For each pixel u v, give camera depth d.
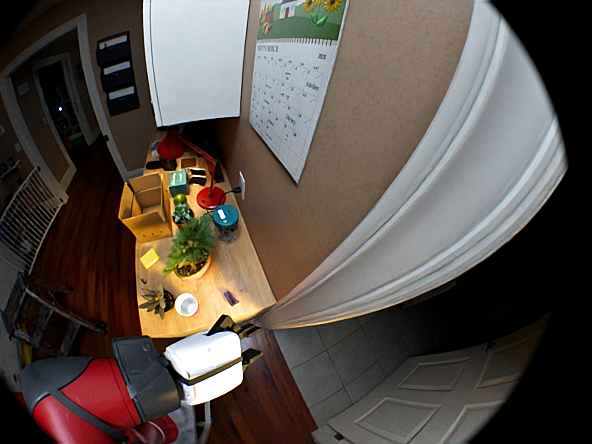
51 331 0.620
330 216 0.263
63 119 2.148
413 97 0.099
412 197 0.118
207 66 0.400
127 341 0.126
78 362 0.064
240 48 0.386
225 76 0.446
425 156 0.096
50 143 1.260
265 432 0.612
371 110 0.148
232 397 0.800
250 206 0.710
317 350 1.085
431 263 0.108
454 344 0.908
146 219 0.614
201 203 0.899
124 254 1.368
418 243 0.119
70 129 2.448
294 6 0.162
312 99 0.223
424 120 0.098
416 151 0.103
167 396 0.097
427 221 0.108
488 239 0.056
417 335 1.097
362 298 0.202
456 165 0.075
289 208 0.392
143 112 1.412
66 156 1.693
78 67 1.451
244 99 0.501
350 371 0.954
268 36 0.261
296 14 0.169
